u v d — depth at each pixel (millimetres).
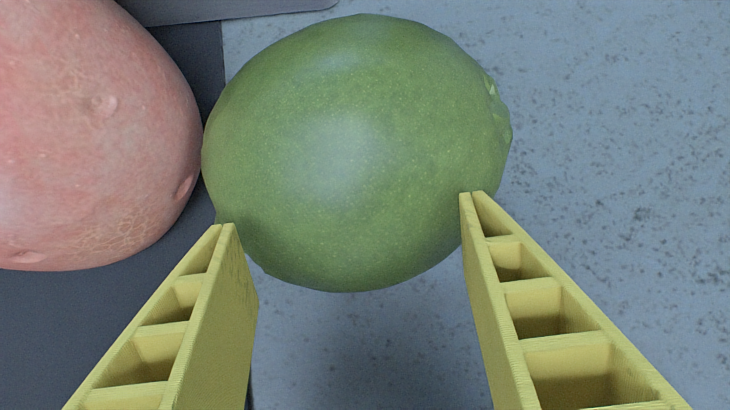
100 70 123
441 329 168
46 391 167
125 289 171
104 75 123
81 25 120
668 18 181
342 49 120
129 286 171
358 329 169
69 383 167
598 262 169
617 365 73
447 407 164
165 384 78
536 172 174
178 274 99
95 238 138
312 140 115
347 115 115
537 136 176
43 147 118
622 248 169
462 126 122
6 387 168
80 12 120
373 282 134
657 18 181
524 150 176
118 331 169
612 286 168
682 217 170
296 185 117
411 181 119
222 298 98
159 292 95
